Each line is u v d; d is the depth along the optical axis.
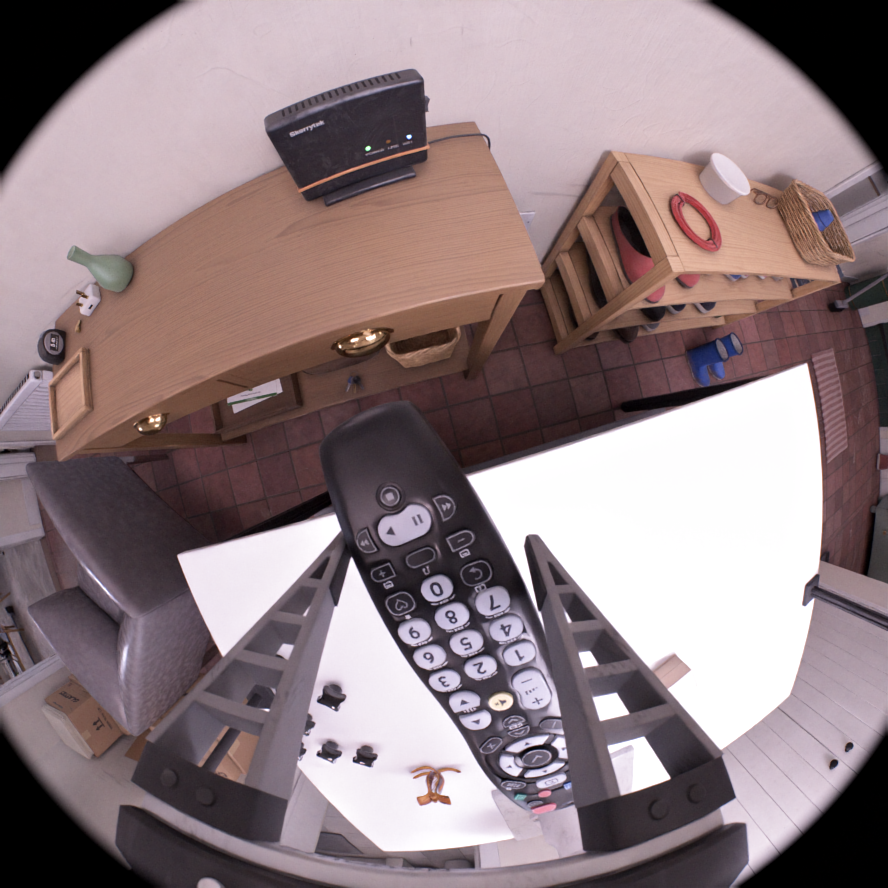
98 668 0.553
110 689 0.541
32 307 0.302
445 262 0.386
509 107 0.360
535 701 0.100
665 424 0.401
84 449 0.445
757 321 1.181
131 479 0.845
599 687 0.068
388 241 0.384
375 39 0.197
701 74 0.201
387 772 0.425
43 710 0.546
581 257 0.874
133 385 0.388
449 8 0.159
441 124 0.389
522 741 0.101
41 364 0.473
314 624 0.080
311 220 0.381
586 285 0.878
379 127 0.276
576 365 1.188
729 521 0.409
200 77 0.157
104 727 0.796
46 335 0.322
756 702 0.435
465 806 0.433
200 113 0.213
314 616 0.082
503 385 1.190
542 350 1.185
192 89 0.168
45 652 1.254
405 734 0.420
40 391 0.494
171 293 0.382
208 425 1.185
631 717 0.052
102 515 0.614
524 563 0.407
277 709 0.054
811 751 0.314
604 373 1.190
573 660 0.070
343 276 0.386
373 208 0.381
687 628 0.417
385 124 0.273
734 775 0.449
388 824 0.437
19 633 1.217
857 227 0.519
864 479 1.236
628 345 1.187
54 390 0.376
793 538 0.413
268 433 1.189
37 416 0.581
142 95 0.129
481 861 0.489
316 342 0.446
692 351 1.131
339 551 0.109
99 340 0.382
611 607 0.412
